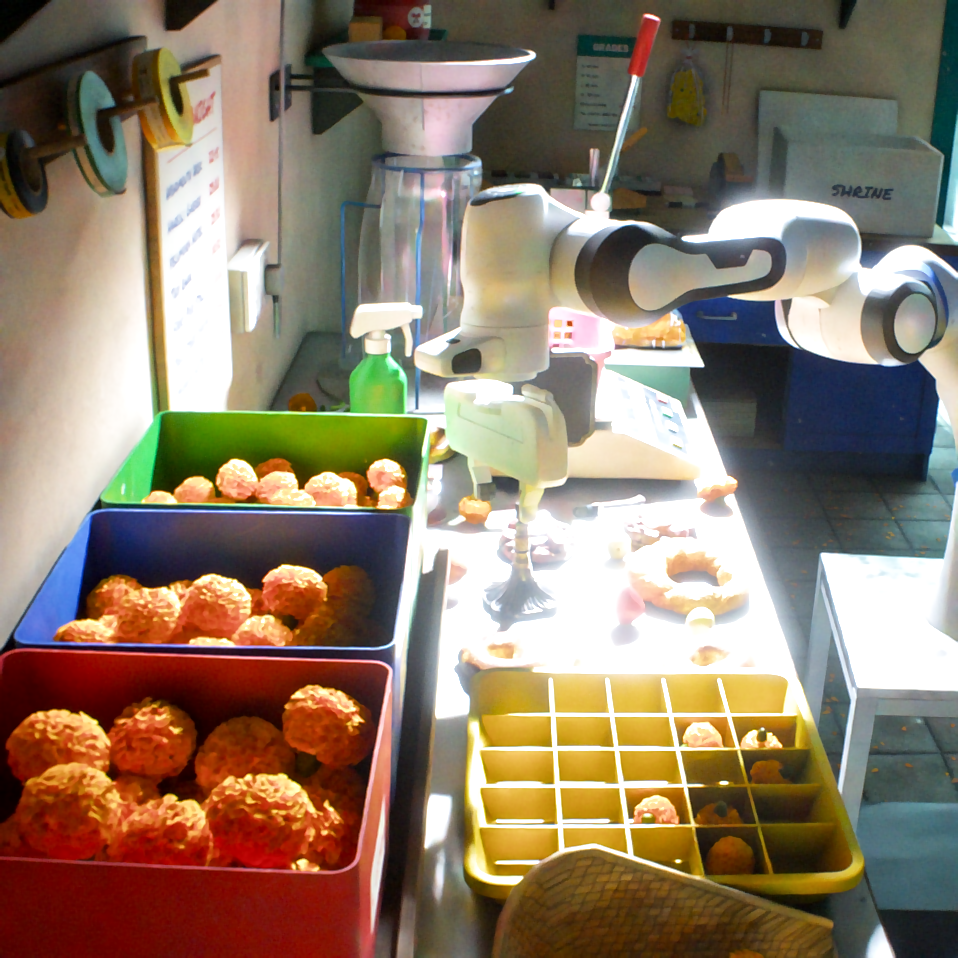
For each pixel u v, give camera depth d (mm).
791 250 1486
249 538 1191
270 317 2137
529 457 1326
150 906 758
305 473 1433
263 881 755
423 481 1341
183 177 1453
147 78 1147
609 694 1369
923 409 4163
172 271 1427
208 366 1628
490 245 1304
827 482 4218
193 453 1414
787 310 1659
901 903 2037
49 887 748
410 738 1162
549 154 4365
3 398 973
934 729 2971
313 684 972
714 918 1078
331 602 1162
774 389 4278
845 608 1988
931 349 1698
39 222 1033
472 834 1141
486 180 4209
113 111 1011
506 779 1281
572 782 1290
